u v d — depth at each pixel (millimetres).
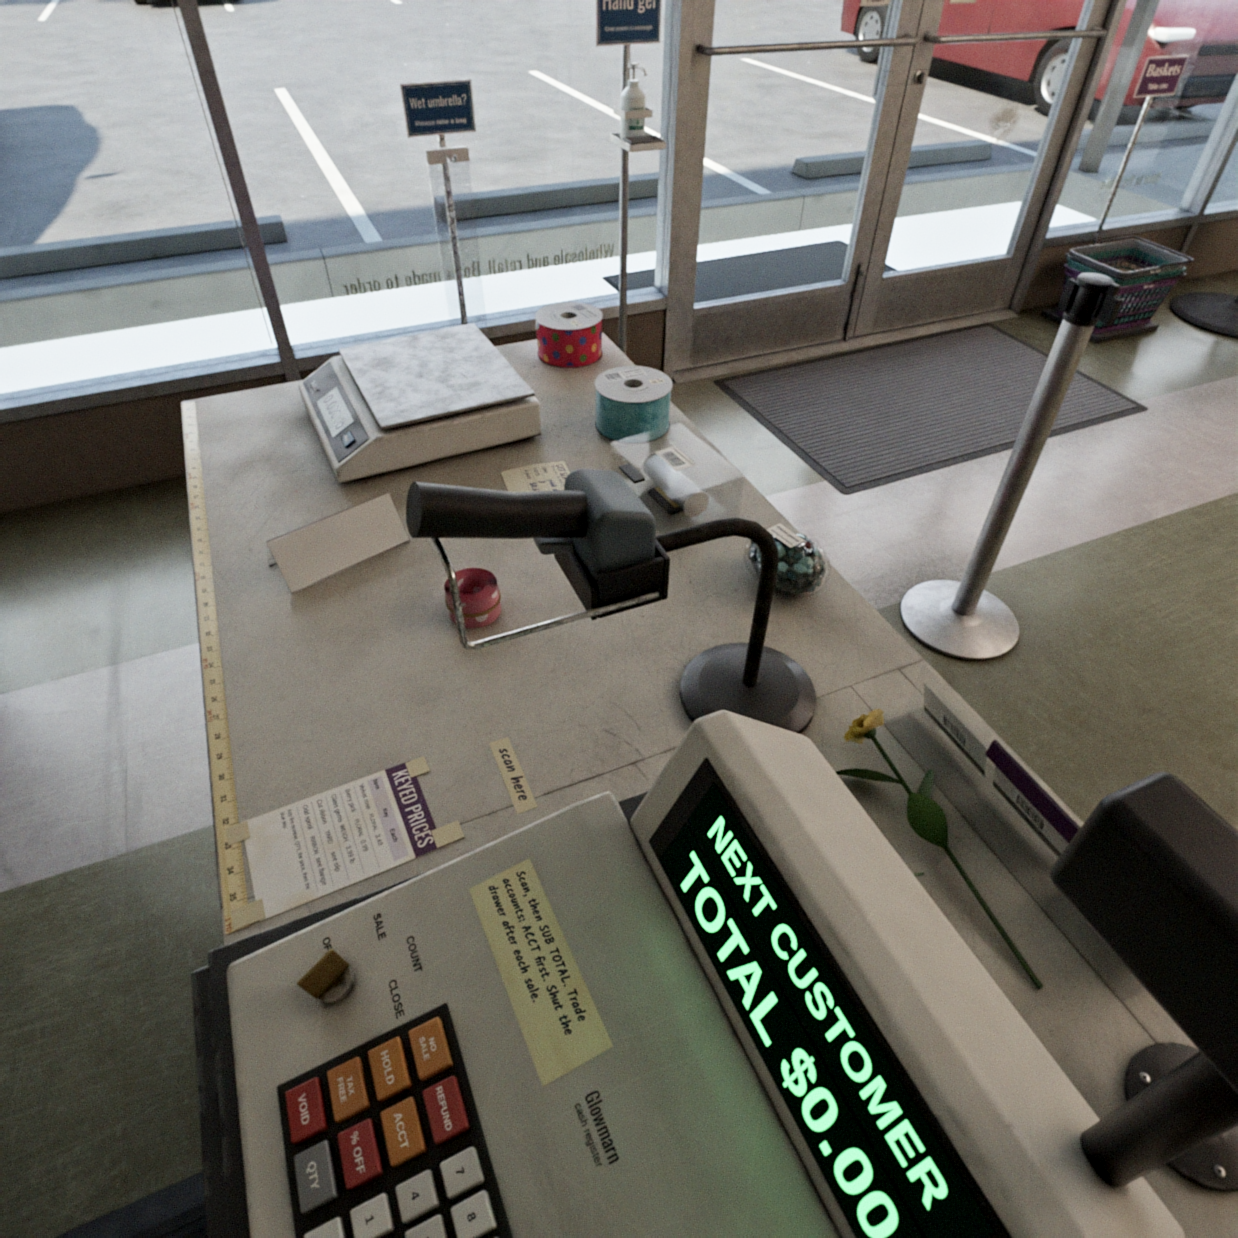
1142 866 255
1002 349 3524
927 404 3144
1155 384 3315
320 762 738
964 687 2058
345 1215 375
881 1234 331
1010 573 2397
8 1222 1213
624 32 2233
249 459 1110
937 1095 319
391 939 466
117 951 1527
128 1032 1420
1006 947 619
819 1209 356
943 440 2946
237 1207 408
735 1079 394
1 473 2474
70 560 2381
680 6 2414
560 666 831
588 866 480
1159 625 2239
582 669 828
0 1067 1373
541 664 832
